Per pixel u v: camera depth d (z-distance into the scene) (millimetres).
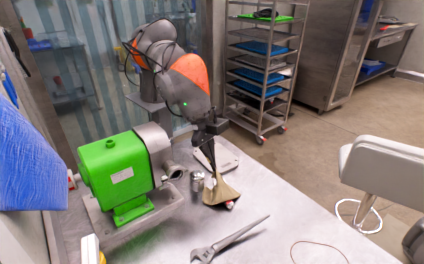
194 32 3001
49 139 1316
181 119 3196
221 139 1186
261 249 701
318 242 718
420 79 4158
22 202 443
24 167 436
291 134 2855
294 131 2910
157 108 1452
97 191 658
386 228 1772
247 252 694
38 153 461
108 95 3896
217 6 2421
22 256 387
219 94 2982
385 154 976
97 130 2988
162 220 790
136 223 748
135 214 758
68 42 2971
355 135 2820
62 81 3614
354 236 733
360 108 3398
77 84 3501
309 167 2354
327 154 2524
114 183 679
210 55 2624
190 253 682
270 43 2067
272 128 2700
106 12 4718
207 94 754
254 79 2483
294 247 705
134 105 3572
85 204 813
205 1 2313
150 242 725
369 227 1782
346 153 1347
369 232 1398
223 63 2799
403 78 4348
